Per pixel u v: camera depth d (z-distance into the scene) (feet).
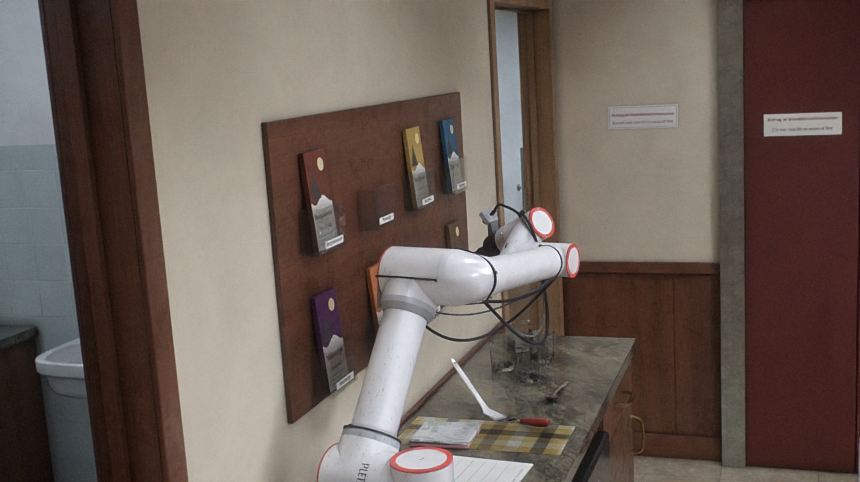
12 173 13.181
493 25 11.394
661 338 14.759
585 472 8.331
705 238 14.298
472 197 10.781
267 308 6.542
